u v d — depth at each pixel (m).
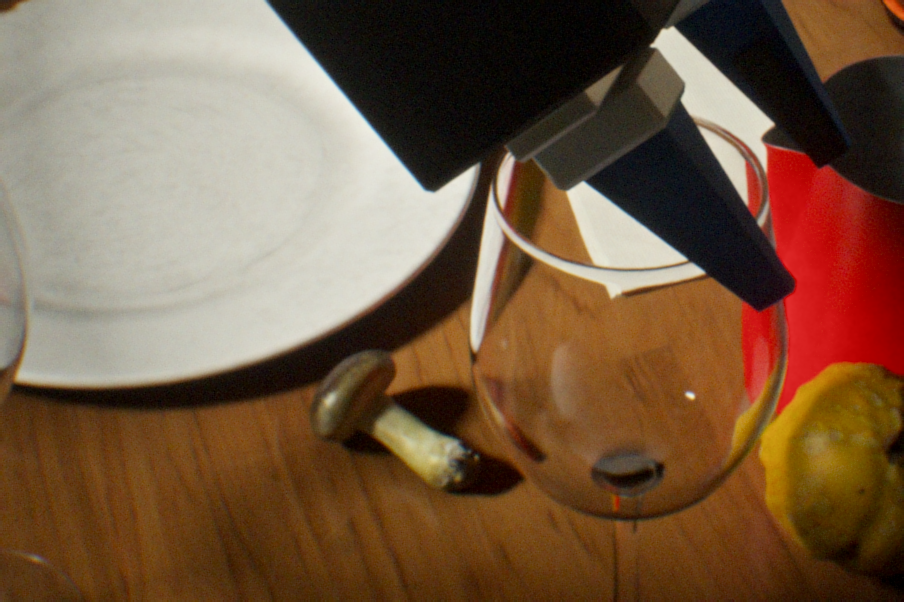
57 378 0.722
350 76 0.429
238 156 0.842
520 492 0.715
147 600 0.670
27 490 0.707
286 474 0.718
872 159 0.760
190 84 0.880
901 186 0.768
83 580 0.676
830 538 0.644
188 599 0.671
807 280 0.705
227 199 0.820
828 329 0.704
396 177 0.821
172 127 0.856
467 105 0.425
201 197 0.820
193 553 0.688
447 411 0.745
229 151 0.844
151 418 0.737
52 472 0.714
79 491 0.708
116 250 0.793
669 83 0.441
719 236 0.451
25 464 0.717
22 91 0.872
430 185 0.434
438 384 0.756
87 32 0.896
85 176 0.829
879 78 0.740
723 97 0.885
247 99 0.872
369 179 0.825
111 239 0.798
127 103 0.868
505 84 0.421
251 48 0.895
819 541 0.646
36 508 0.701
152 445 0.727
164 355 0.734
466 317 0.785
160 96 0.873
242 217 0.811
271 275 0.782
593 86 0.425
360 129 0.853
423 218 0.798
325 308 0.756
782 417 0.673
